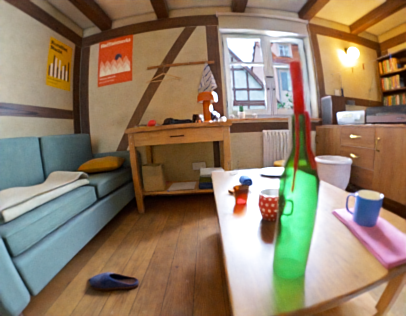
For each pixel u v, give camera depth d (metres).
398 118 0.875
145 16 1.818
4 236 0.405
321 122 2.078
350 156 1.468
